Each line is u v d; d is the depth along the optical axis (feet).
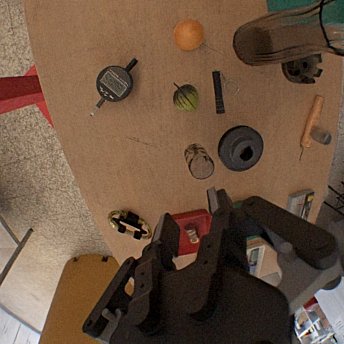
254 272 2.020
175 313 0.217
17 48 2.827
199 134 1.199
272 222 0.253
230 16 0.884
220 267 0.234
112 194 1.332
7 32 2.613
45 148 3.919
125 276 0.361
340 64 1.037
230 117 1.167
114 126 1.117
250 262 1.844
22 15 2.530
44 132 3.751
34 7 0.717
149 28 0.885
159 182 1.327
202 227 1.557
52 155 4.019
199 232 1.580
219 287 0.212
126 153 1.205
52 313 3.840
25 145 3.809
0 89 1.531
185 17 0.873
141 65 0.975
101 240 5.367
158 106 1.093
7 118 3.450
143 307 0.221
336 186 5.513
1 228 3.914
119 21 0.847
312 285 0.165
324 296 5.026
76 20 0.806
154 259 0.342
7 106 1.744
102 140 1.147
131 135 1.155
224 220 0.331
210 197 0.445
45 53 0.859
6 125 3.516
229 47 0.970
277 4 0.765
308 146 1.225
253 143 1.126
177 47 0.949
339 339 6.590
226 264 0.250
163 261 0.399
